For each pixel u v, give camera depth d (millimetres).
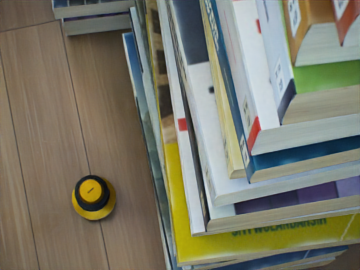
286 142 428
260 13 397
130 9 788
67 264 857
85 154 884
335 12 300
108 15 879
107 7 842
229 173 490
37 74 904
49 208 870
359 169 522
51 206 871
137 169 881
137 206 872
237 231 660
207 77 515
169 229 777
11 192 874
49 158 882
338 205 570
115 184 877
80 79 903
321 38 321
